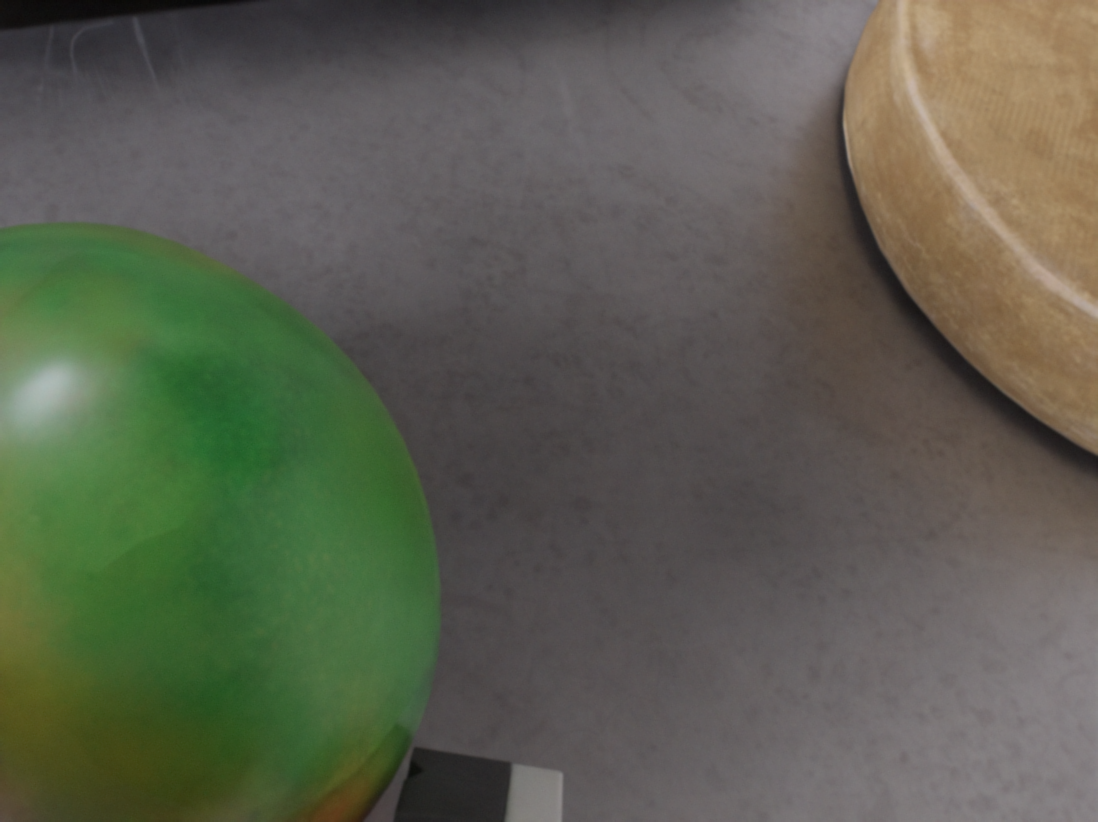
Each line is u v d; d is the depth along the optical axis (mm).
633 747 191
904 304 248
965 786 200
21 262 118
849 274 249
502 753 187
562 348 225
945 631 213
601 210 243
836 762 197
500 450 212
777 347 236
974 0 254
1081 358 221
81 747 103
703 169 255
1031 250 221
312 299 219
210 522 101
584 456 215
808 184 259
